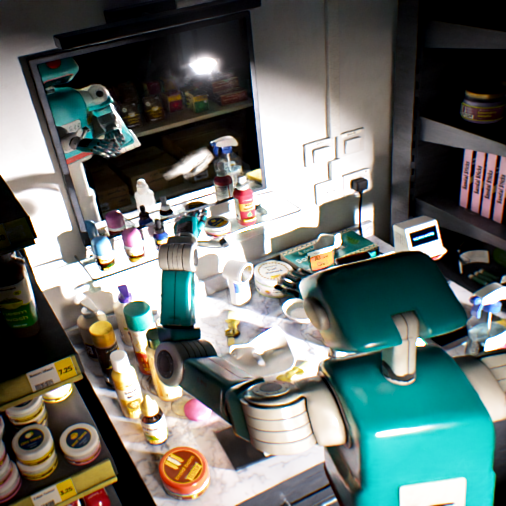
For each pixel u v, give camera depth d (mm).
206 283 1669
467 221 1567
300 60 1485
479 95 1438
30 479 1059
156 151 1415
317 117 1585
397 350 770
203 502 1171
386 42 1564
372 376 818
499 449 1524
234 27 1351
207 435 1295
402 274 769
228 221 1513
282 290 1131
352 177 1718
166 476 1180
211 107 1421
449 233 1828
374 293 757
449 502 825
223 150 1489
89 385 1548
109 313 1595
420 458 779
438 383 801
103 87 1292
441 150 1654
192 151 1455
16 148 1298
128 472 1476
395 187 1724
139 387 1335
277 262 1687
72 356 934
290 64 1479
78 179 1367
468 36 1351
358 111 1631
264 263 1690
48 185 1367
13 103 1252
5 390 907
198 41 1332
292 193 1670
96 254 1408
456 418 767
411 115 1561
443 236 1823
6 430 1104
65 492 1048
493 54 1567
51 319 1021
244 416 850
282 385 855
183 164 1461
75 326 1567
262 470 1213
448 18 1404
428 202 1665
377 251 1703
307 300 794
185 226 1193
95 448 1072
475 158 1542
